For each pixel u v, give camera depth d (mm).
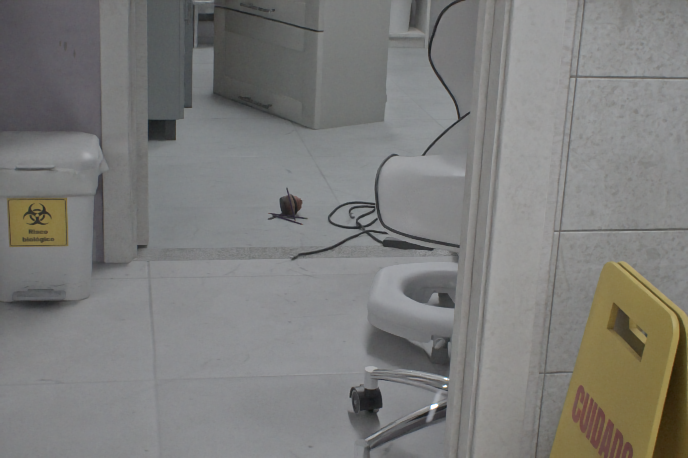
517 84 1461
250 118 4783
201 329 2722
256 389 2440
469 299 1599
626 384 1368
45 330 2675
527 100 1470
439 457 2204
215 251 3235
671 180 1552
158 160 4104
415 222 1925
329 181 3952
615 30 1474
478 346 1579
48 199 2747
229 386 2447
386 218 1965
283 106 4786
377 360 2604
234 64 5045
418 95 5376
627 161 1533
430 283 2871
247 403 2377
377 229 3486
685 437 1314
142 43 3064
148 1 4199
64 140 2828
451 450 1668
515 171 1497
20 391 2381
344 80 4664
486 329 1560
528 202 1513
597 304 1465
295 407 2371
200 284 2993
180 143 4342
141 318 2766
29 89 2943
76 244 2799
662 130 1528
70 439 2204
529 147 1490
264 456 2177
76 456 2145
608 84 1495
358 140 4513
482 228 1543
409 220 1933
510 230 1521
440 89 5532
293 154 4268
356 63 4677
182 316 2790
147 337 2664
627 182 1542
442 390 2178
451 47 2262
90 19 2917
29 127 2973
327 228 3473
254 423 2298
